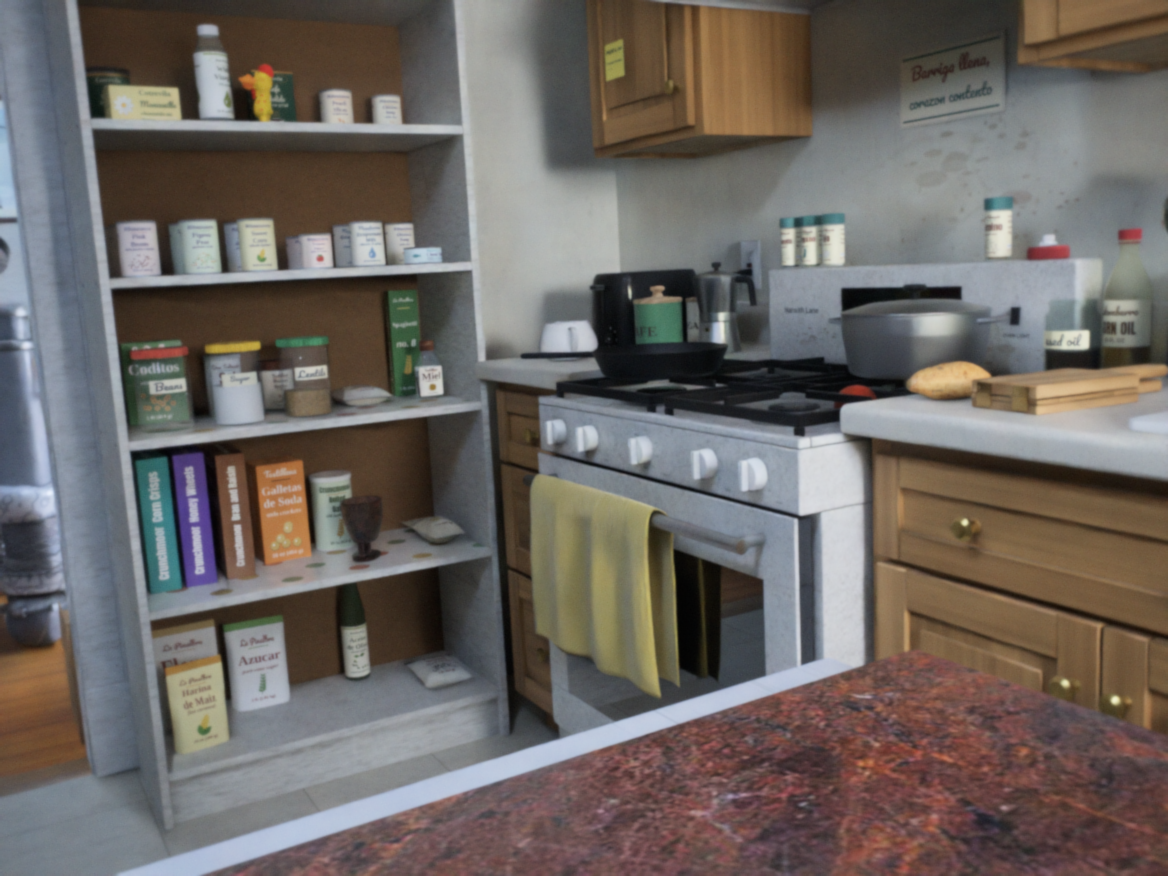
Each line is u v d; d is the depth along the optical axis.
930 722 0.635
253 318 2.613
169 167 2.484
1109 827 0.512
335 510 2.648
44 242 2.390
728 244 2.691
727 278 2.373
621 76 2.449
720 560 1.641
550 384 2.218
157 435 2.252
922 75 2.097
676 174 2.843
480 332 2.527
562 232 3.034
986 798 0.545
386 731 2.543
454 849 0.522
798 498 1.480
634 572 1.717
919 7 2.093
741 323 2.650
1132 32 1.430
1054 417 1.291
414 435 2.849
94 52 2.383
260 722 2.534
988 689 0.678
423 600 2.913
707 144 2.558
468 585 2.755
